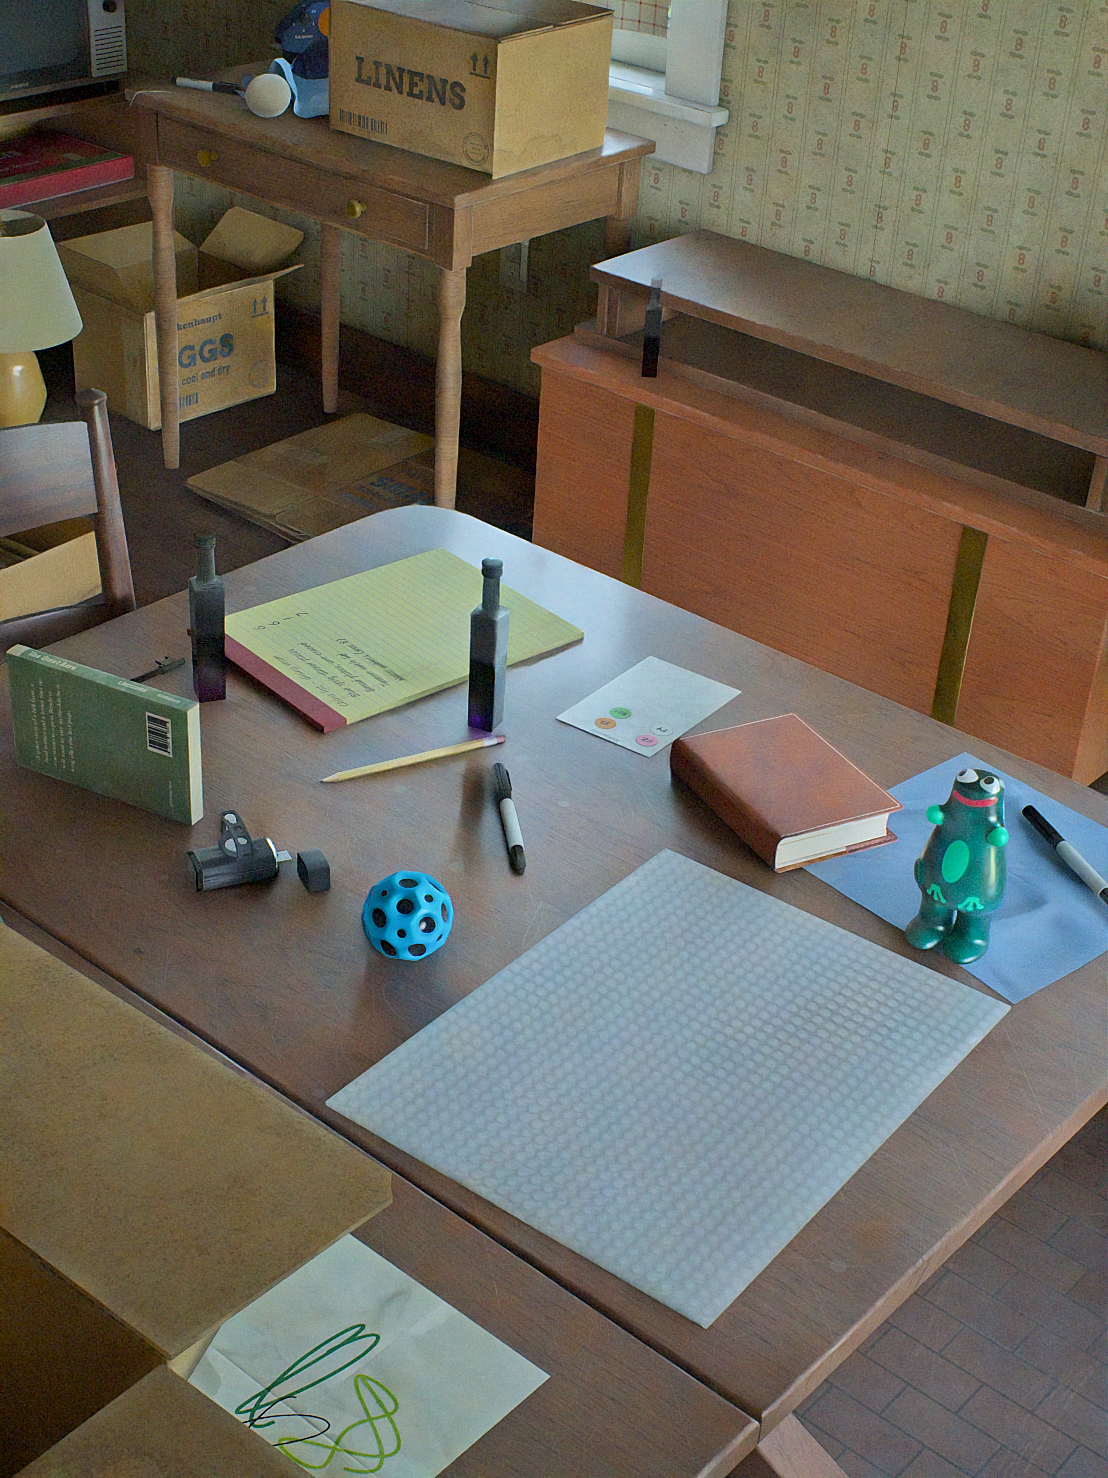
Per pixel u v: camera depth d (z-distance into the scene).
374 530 2.155
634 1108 1.421
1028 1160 1.401
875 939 1.600
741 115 3.548
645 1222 1.329
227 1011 1.485
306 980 1.520
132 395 4.202
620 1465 1.168
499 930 1.584
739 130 3.562
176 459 4.059
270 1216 0.961
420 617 1.986
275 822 1.691
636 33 3.742
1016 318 3.341
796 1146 1.398
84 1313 0.919
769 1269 1.301
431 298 4.197
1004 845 1.548
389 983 1.522
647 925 1.594
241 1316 1.245
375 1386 1.205
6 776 1.727
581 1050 1.469
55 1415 0.980
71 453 1.953
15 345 3.911
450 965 1.544
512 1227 1.320
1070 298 3.266
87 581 3.580
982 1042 1.501
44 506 1.953
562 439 3.453
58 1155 0.985
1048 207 3.235
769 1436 2.003
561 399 3.422
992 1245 2.396
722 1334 1.254
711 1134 1.402
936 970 1.571
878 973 1.564
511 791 1.749
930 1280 2.344
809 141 3.478
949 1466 2.126
